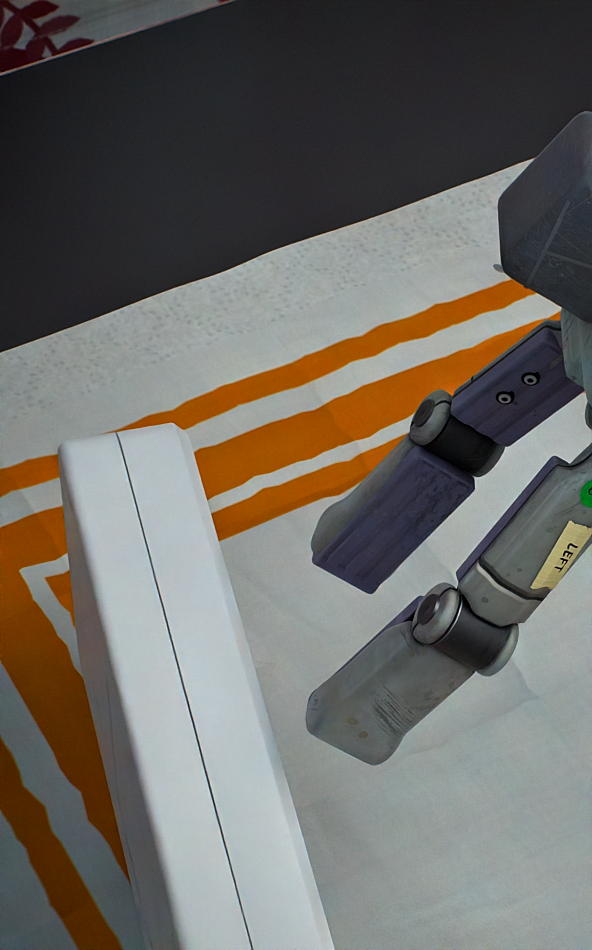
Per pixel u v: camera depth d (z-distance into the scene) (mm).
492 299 710
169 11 777
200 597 530
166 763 504
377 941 579
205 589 532
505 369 497
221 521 654
